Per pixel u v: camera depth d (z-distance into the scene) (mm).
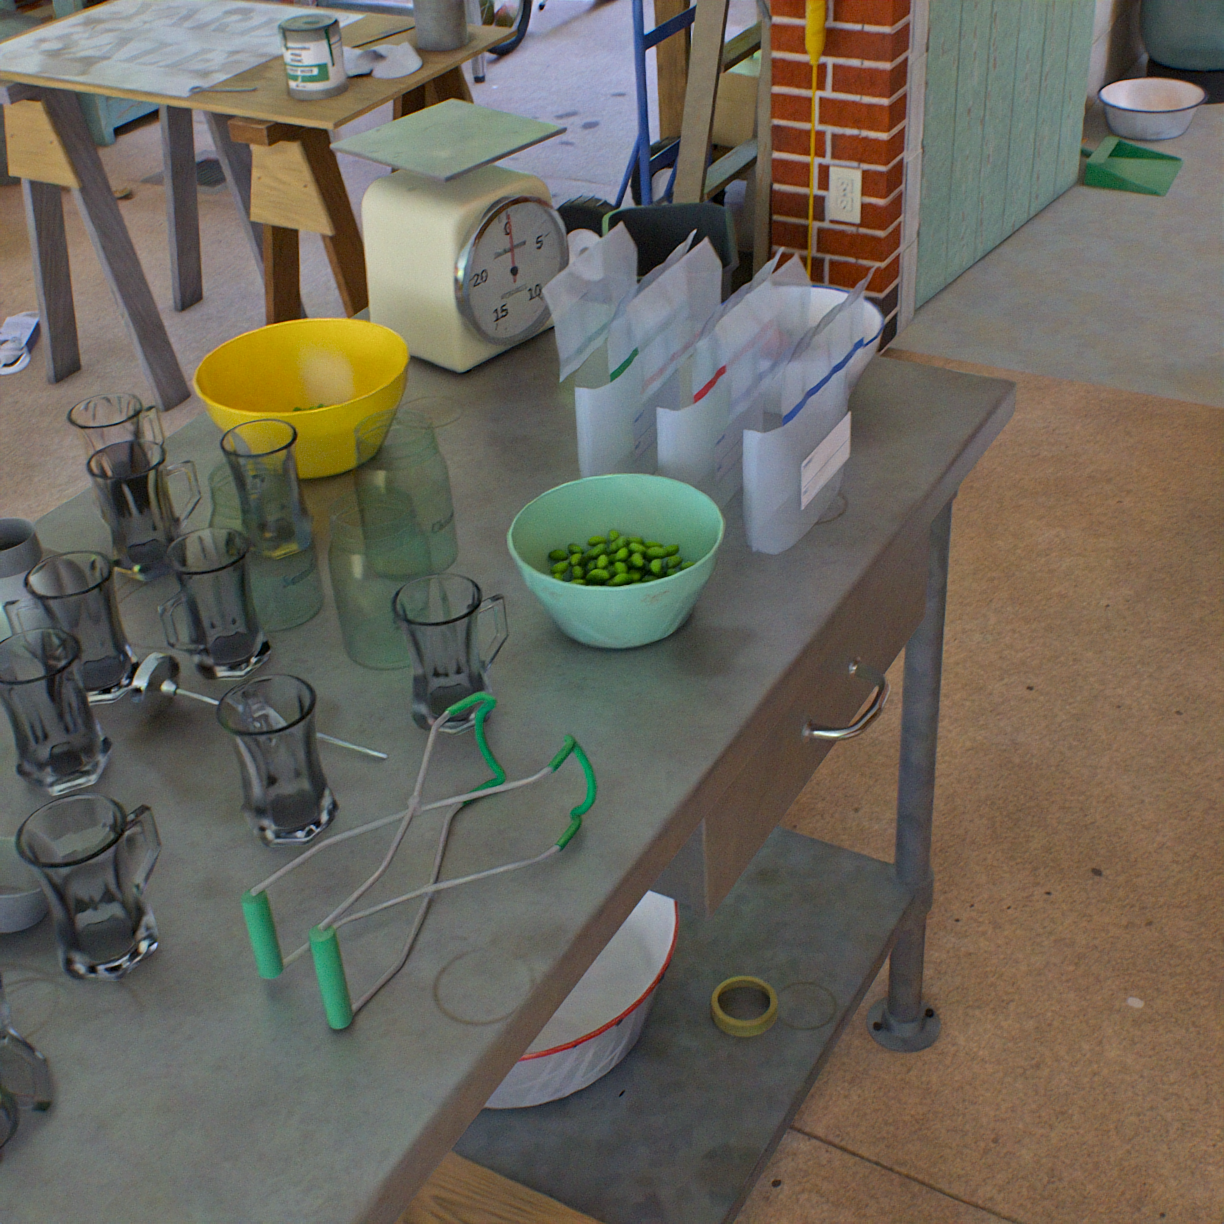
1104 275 3968
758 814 1334
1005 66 3847
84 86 3204
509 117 1717
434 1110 958
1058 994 2168
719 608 1353
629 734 1227
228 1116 963
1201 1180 1931
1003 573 2967
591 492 1383
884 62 3331
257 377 1639
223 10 3596
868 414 1606
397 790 1191
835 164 3504
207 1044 1008
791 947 1917
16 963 1074
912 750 1863
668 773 1188
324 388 1661
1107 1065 2071
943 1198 1930
